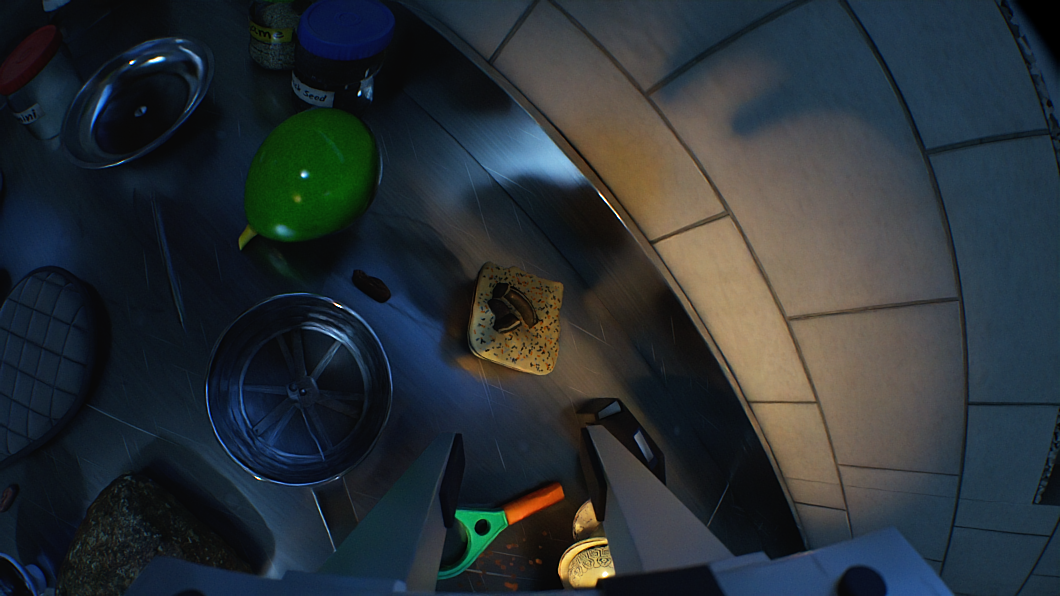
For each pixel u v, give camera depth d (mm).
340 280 289
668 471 440
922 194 116
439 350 324
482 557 341
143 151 178
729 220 239
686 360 374
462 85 265
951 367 162
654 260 307
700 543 65
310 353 281
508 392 351
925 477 234
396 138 303
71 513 188
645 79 192
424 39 237
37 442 164
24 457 166
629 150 248
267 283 265
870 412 254
